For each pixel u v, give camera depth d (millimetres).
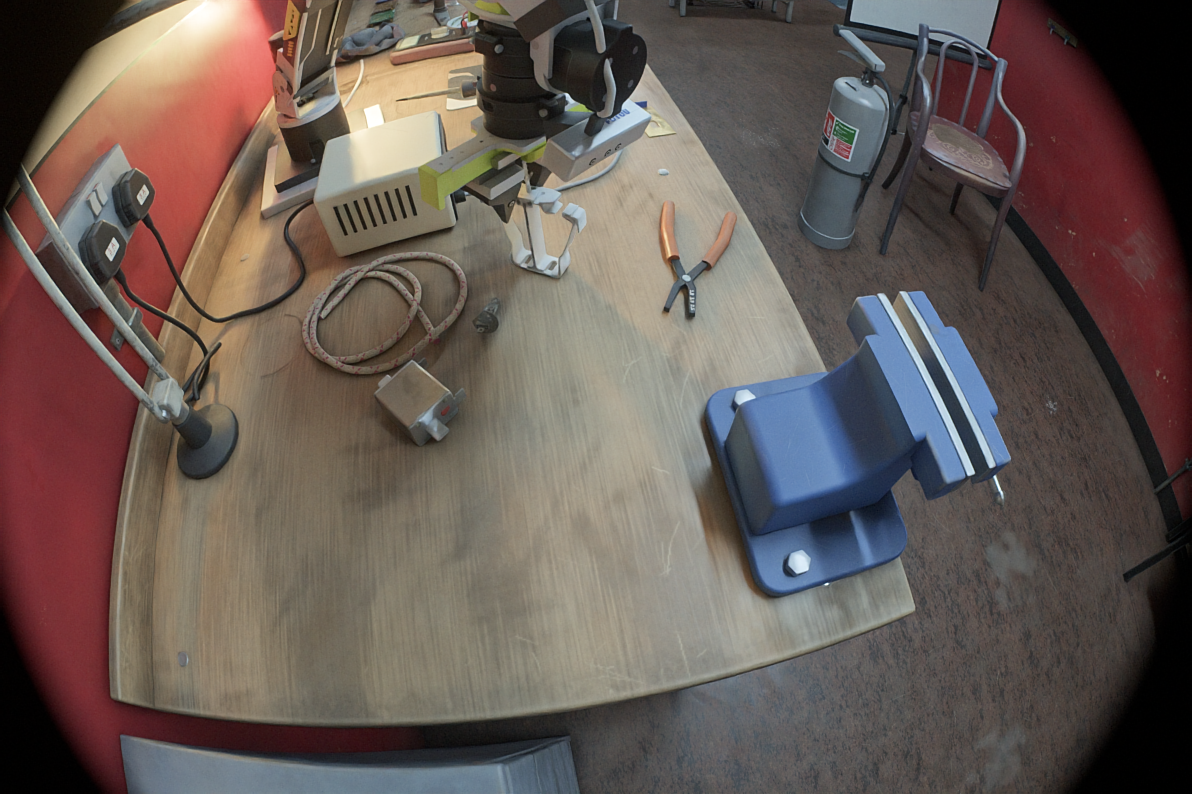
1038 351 1557
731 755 1025
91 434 340
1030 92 1465
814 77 2581
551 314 508
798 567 359
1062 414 1417
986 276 1667
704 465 427
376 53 911
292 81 519
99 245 304
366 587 382
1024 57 1396
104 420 362
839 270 1740
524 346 490
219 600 372
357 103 779
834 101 1379
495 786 276
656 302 512
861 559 366
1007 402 1452
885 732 1008
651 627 365
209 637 354
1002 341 1580
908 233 1856
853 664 1108
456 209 561
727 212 563
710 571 384
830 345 1576
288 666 347
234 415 459
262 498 420
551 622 369
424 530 406
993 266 1780
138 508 377
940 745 963
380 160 509
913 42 1580
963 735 964
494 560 393
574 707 338
